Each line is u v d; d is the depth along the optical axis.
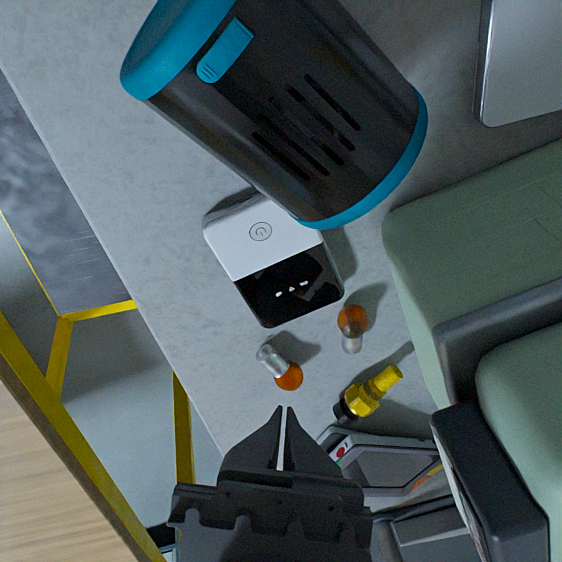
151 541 0.586
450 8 0.246
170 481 2.172
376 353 0.403
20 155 0.924
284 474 0.210
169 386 1.779
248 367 0.390
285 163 0.198
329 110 0.185
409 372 0.426
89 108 0.250
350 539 0.190
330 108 0.185
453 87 0.272
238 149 0.196
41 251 1.058
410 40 0.253
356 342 0.364
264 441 0.240
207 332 0.360
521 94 0.265
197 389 0.398
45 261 1.075
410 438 0.473
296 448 0.235
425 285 0.259
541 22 0.242
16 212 0.994
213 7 0.157
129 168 0.273
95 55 0.235
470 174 0.309
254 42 0.166
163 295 0.332
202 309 0.345
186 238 0.306
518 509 0.202
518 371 0.208
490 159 0.304
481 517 0.207
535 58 0.253
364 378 0.421
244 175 0.215
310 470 0.215
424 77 0.266
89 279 1.122
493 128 0.291
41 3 0.219
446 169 0.304
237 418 0.430
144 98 0.187
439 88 0.271
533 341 0.216
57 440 0.389
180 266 0.319
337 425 0.460
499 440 0.220
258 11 0.163
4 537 0.452
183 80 0.172
